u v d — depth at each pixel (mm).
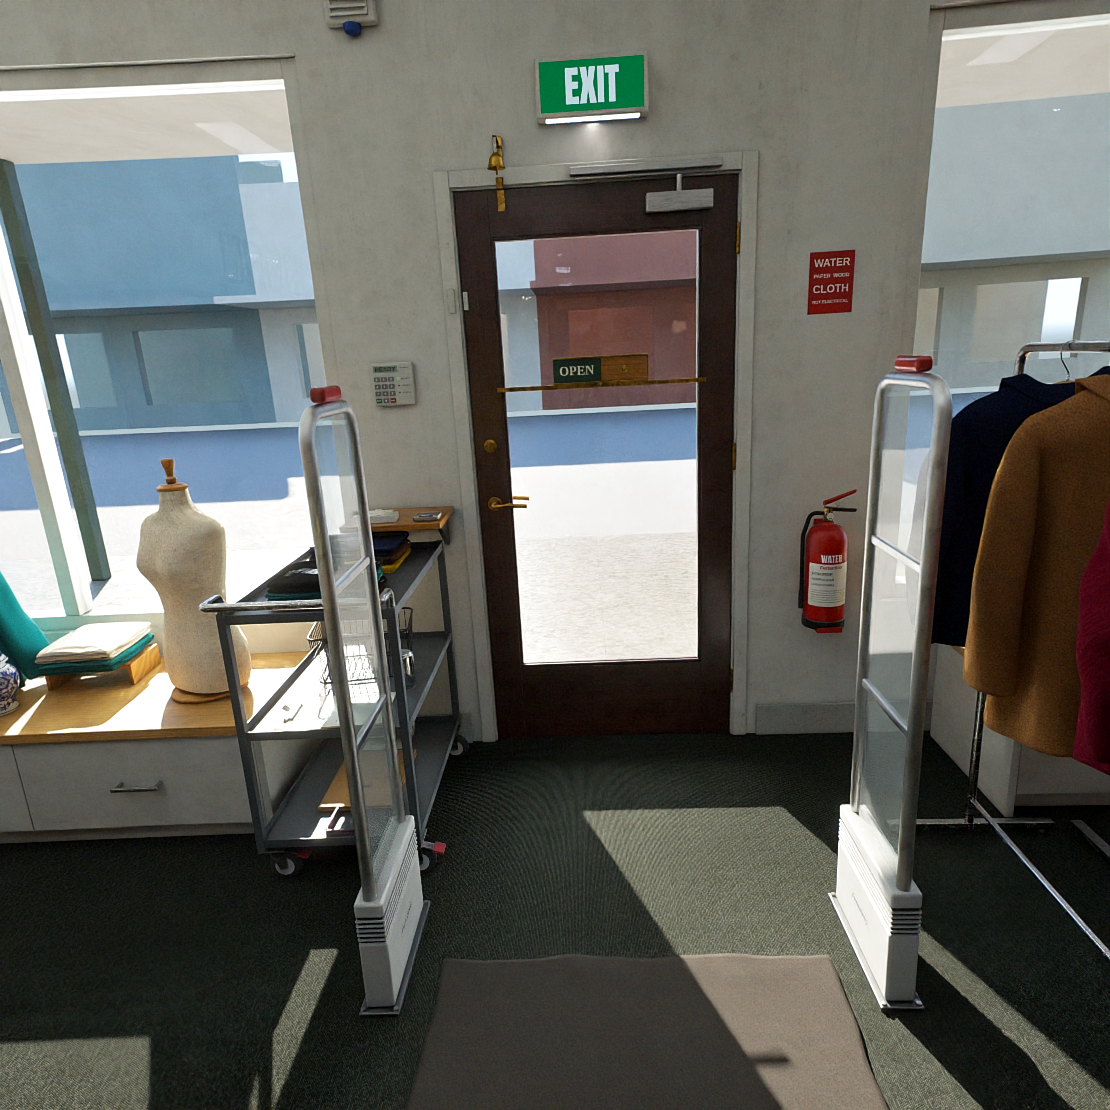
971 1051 1686
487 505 2824
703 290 2595
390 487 2814
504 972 1932
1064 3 2372
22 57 2469
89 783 2469
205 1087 1695
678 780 2744
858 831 1937
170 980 1988
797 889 2181
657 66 2417
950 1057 1674
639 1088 1626
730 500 2791
